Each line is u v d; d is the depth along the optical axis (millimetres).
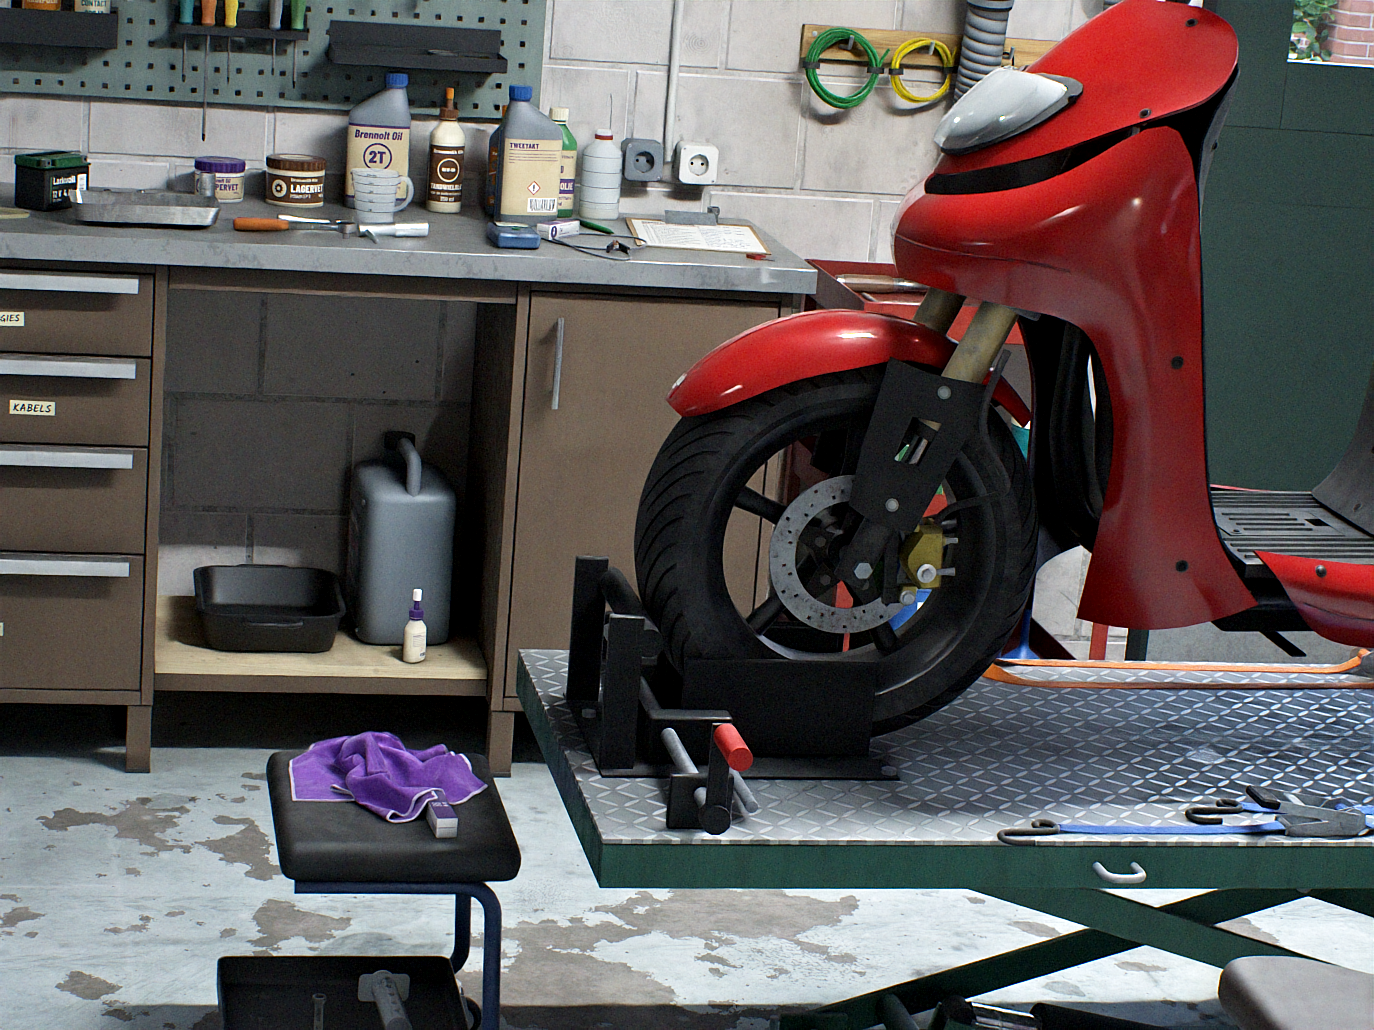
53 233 4431
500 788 4773
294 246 4498
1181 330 3142
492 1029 3472
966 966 3763
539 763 4912
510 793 4753
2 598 4580
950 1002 3543
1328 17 12373
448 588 4908
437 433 5185
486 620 4870
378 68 4978
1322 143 5402
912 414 3210
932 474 3223
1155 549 3232
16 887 4185
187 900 4191
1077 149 3282
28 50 4856
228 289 4529
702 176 5105
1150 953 4287
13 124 4902
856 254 5251
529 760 4923
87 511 4571
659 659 3430
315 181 4894
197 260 4474
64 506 4562
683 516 3245
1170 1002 4110
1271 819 3255
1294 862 3195
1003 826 3162
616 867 3038
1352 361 5527
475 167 5076
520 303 4621
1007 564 3339
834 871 3089
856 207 5228
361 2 4944
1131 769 3392
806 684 3305
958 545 3369
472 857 3392
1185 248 3115
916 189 3314
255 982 3707
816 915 4333
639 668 3210
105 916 4107
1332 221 5446
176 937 4055
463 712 5150
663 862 3047
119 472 4565
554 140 4859
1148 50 3165
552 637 4776
